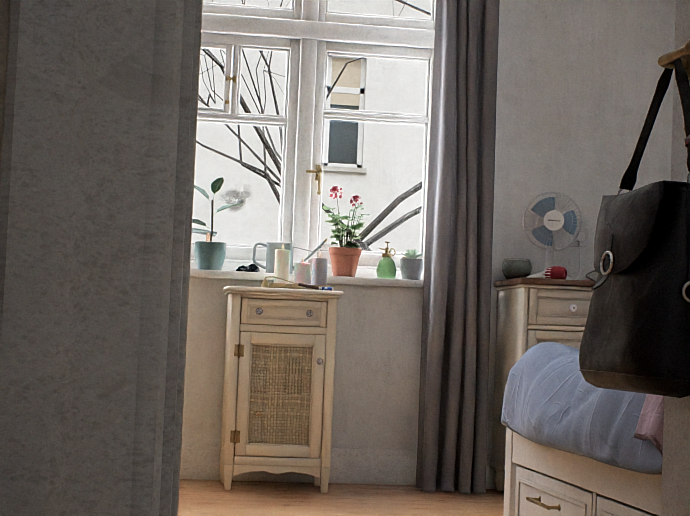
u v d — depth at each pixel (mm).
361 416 5572
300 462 5159
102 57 920
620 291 2094
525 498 3921
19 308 894
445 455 5376
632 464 2938
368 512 4642
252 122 5862
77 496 903
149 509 909
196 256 5521
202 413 5480
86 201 912
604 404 3139
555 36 5708
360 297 5596
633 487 3060
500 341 5504
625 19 5756
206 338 5497
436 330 5389
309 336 5187
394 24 5957
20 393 891
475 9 5469
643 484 3001
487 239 5444
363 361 5585
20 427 890
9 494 887
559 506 3594
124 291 916
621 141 5727
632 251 2061
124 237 918
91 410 908
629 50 5752
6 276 893
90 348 910
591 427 3170
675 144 2212
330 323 5200
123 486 910
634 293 2051
